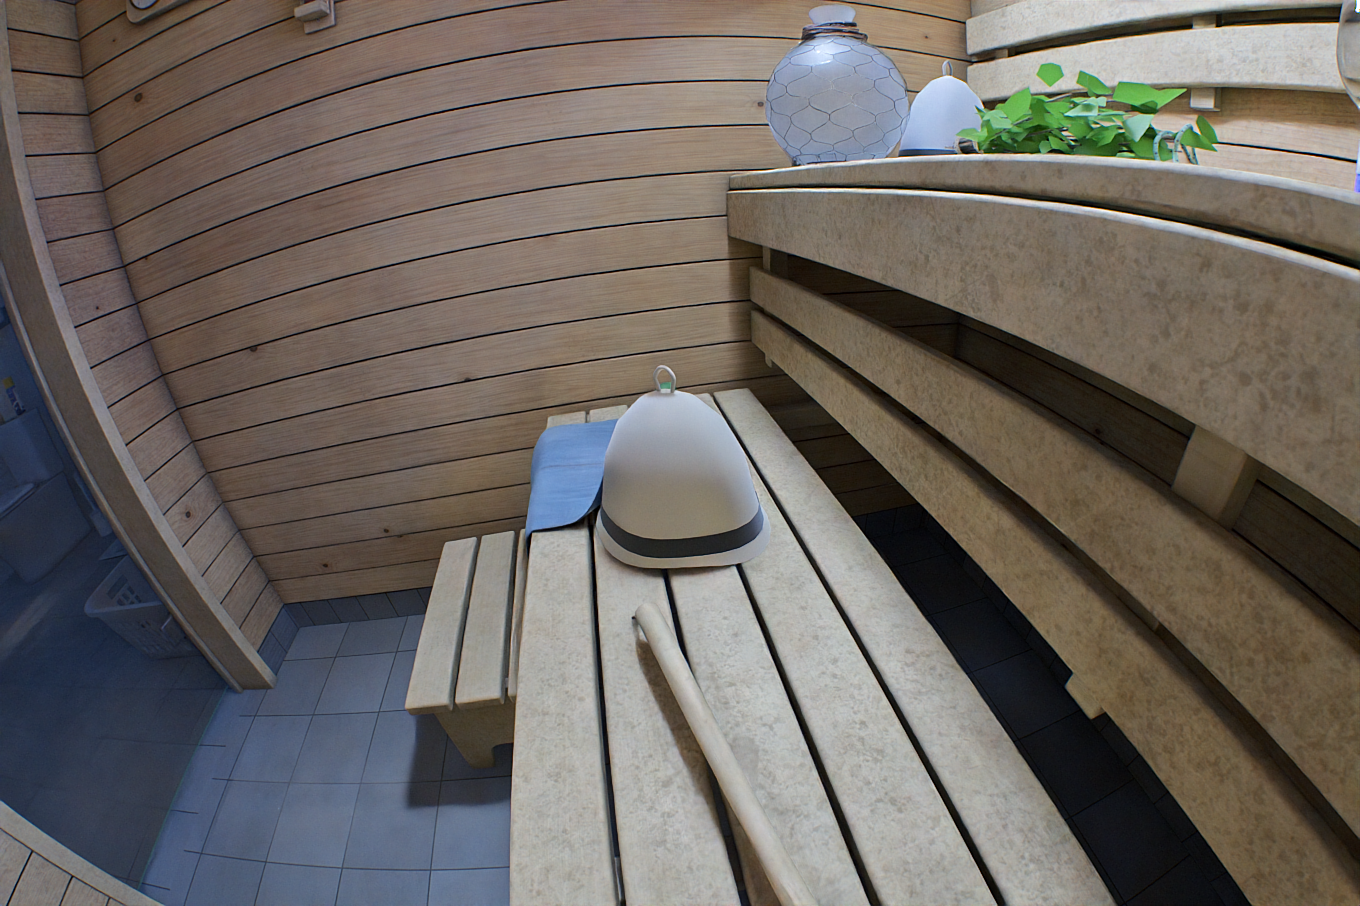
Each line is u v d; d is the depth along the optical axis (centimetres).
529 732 42.7
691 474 57.2
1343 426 10.8
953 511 47.4
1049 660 99.9
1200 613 21.2
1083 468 30.3
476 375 102.9
